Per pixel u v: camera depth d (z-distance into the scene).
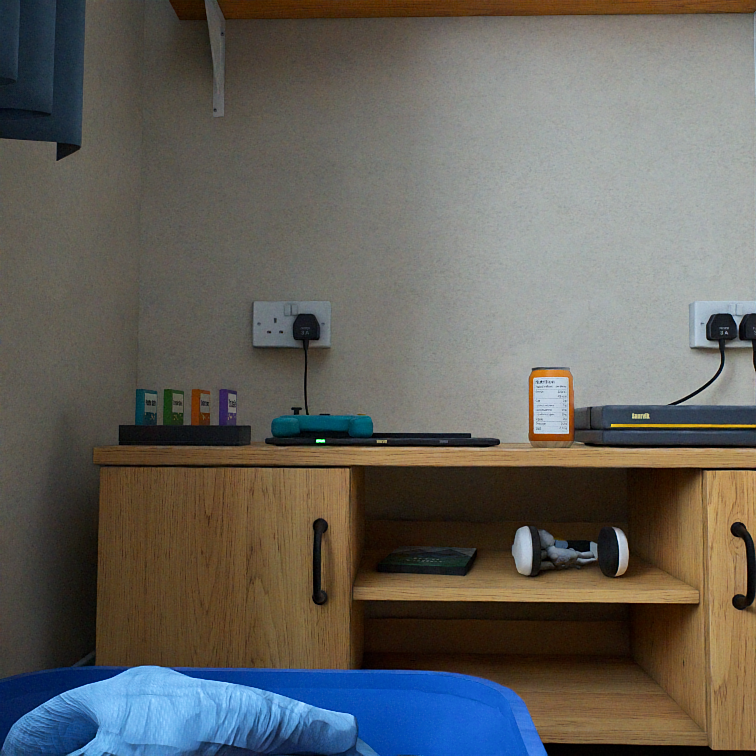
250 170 1.576
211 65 1.591
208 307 1.564
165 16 1.599
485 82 1.571
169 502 1.123
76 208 1.271
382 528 1.496
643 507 1.387
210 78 1.589
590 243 1.547
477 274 1.550
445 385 1.541
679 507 1.205
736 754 1.221
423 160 1.566
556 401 1.147
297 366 1.552
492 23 1.577
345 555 1.111
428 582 1.171
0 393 1.033
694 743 1.100
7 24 0.732
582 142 1.558
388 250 1.559
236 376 1.555
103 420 1.387
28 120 0.889
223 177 1.577
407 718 0.719
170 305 1.567
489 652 1.477
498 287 1.548
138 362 1.563
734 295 1.532
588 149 1.557
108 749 0.426
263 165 1.576
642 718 1.152
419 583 1.163
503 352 1.541
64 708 0.462
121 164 1.472
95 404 1.351
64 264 1.227
